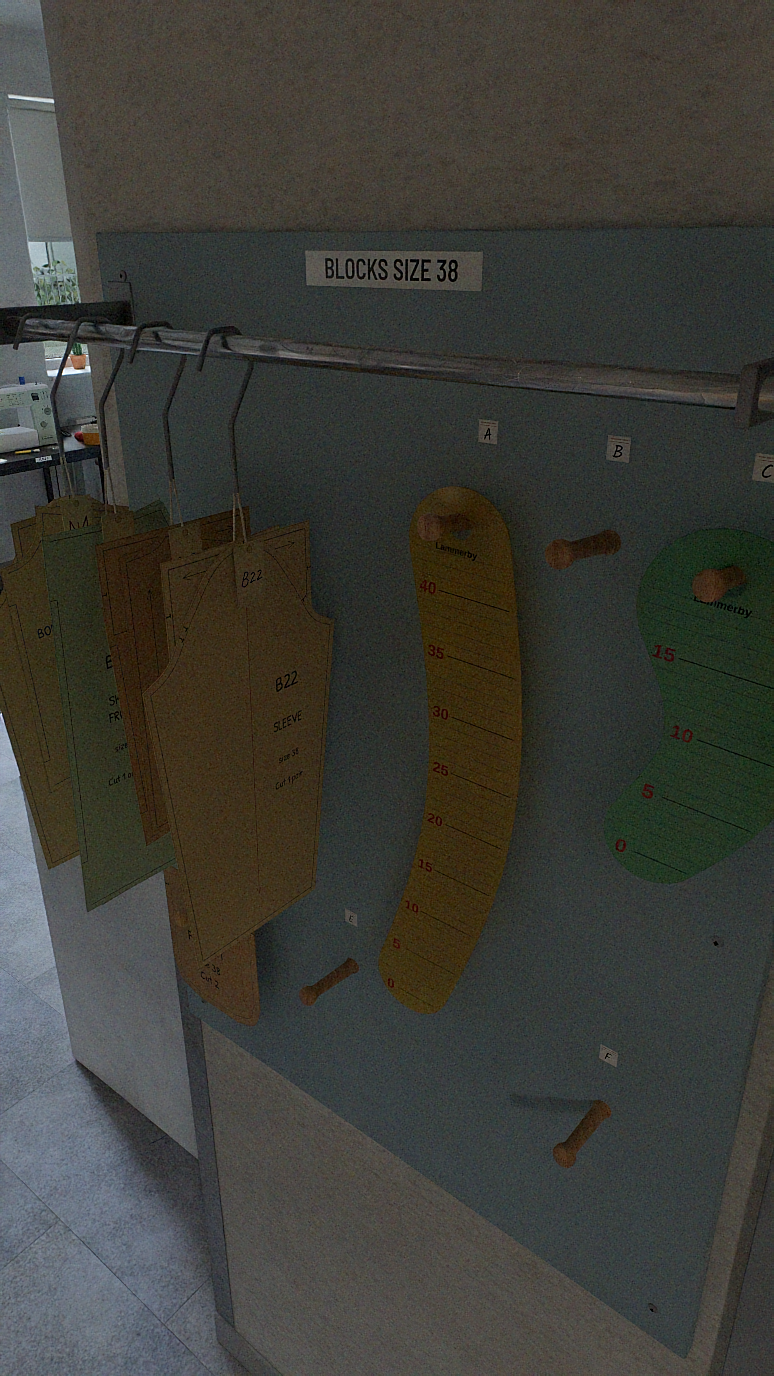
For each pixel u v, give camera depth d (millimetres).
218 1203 1439
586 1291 955
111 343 707
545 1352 1034
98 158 853
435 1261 1113
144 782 796
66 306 824
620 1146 829
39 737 869
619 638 661
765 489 565
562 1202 904
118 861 889
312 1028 1080
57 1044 2202
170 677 683
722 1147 757
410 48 633
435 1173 1022
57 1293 1689
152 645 757
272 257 742
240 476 849
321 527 807
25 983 2382
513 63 594
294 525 746
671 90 543
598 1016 794
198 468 881
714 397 444
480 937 853
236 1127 1322
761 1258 778
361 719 856
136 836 898
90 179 868
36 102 4762
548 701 717
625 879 728
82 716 813
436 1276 1123
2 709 838
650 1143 805
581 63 568
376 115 665
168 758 703
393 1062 1002
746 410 430
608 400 608
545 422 641
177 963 1168
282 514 831
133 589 728
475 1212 1030
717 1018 718
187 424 870
